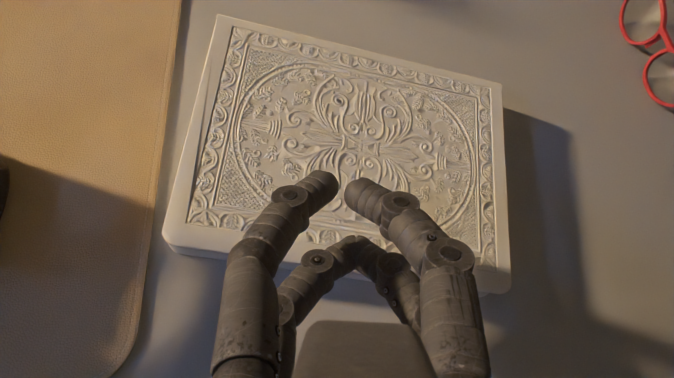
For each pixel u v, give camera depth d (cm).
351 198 18.5
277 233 16.1
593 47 37.6
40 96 24.7
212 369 11.9
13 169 23.0
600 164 33.2
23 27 25.8
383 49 32.0
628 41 38.5
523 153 31.8
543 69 35.2
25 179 23.0
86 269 22.2
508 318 27.0
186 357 22.1
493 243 25.6
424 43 33.2
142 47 27.2
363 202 18.1
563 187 31.6
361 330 6.0
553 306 28.0
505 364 25.9
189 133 23.5
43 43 25.8
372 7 33.2
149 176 24.6
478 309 13.0
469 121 28.3
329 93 26.6
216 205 22.6
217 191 22.8
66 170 23.6
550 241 29.7
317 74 26.8
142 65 26.8
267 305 13.3
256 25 27.0
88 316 21.5
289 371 15.6
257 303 13.1
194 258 23.8
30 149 23.5
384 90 27.6
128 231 23.3
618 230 31.4
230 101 24.8
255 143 24.2
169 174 25.1
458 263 14.4
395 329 6.1
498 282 24.8
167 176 25.0
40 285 21.5
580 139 33.6
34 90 24.7
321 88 26.5
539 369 26.3
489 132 28.4
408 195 17.8
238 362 11.5
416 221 16.3
